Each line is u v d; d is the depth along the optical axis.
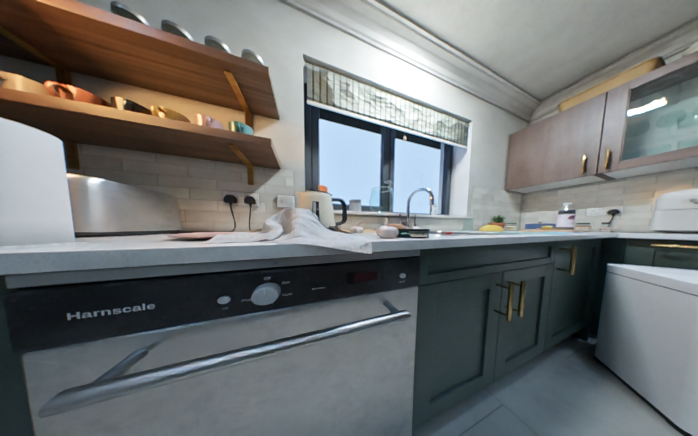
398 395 0.361
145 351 0.195
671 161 0.793
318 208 0.507
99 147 0.539
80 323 0.173
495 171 1.371
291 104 0.751
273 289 0.223
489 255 0.485
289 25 0.723
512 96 1.279
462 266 0.442
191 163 0.630
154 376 0.160
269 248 0.216
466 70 1.070
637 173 0.968
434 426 0.495
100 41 0.426
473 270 0.450
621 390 0.609
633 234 0.752
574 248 0.607
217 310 0.218
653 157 0.825
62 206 0.227
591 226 1.177
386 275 0.318
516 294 0.564
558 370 0.693
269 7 0.690
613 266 0.693
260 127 0.712
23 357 0.163
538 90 1.251
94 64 0.487
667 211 0.777
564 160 1.106
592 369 0.699
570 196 1.268
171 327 0.206
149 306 0.192
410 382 0.372
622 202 1.061
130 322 0.187
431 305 0.397
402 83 0.964
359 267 0.294
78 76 0.516
